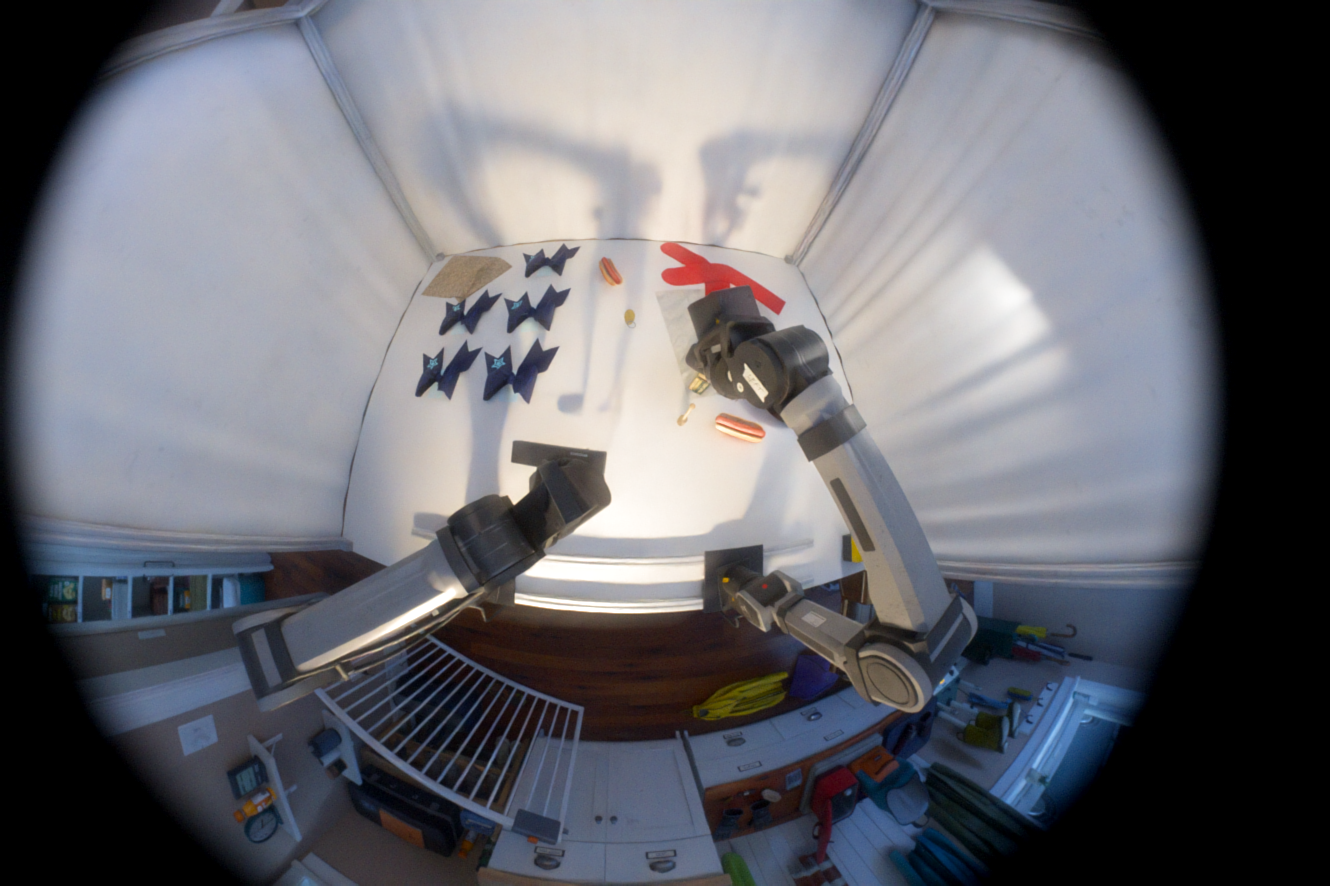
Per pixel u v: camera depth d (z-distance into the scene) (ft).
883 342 1.587
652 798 1.195
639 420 1.961
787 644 3.100
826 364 0.540
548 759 1.852
